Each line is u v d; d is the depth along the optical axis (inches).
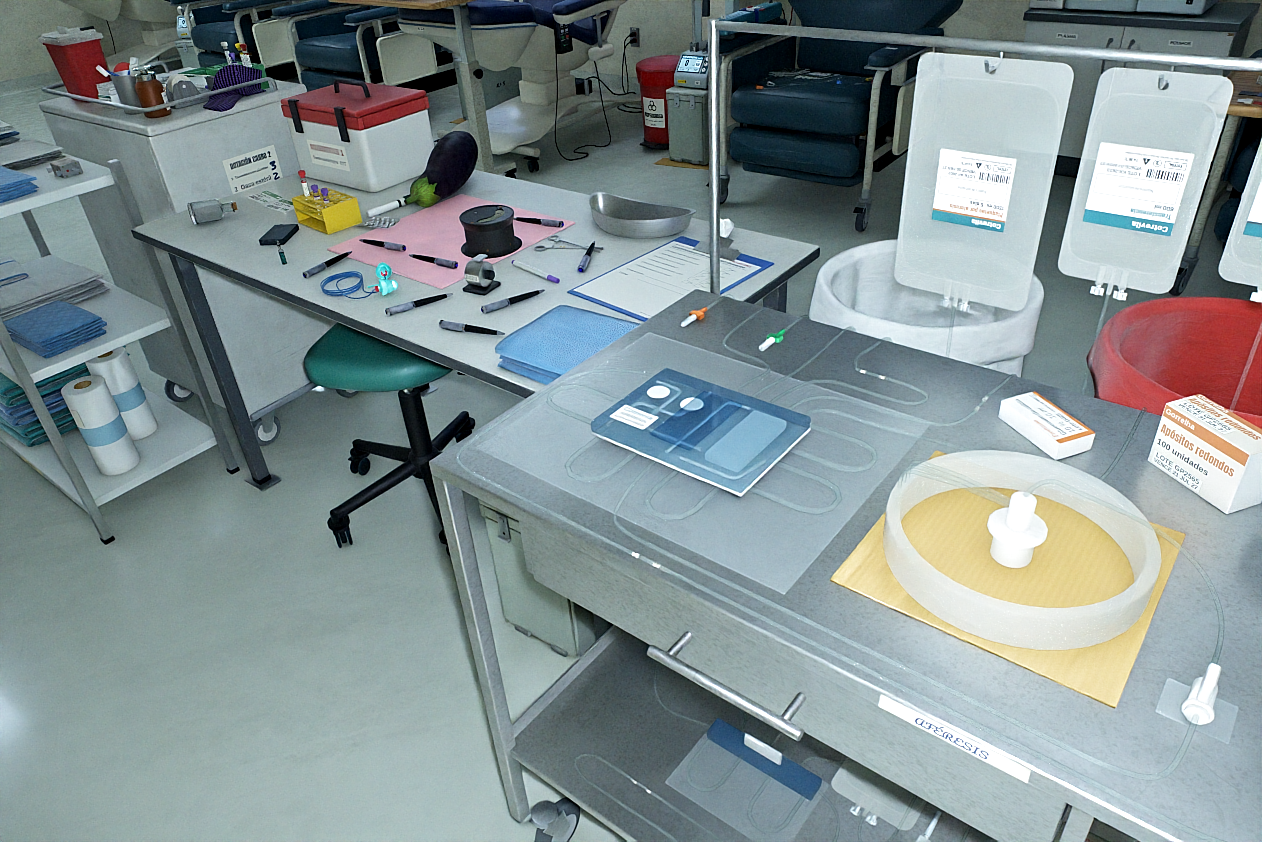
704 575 33.34
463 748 66.30
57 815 63.66
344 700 70.74
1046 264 129.74
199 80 95.57
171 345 101.10
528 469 39.64
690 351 47.70
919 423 40.77
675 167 177.49
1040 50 37.22
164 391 114.24
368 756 66.22
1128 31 141.21
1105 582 31.63
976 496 36.02
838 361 45.87
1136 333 53.52
